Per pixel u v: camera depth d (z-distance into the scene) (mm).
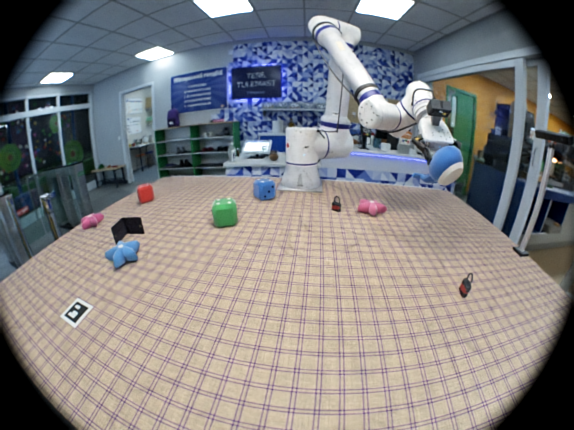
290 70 3181
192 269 513
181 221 758
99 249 555
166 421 177
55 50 1254
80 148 3535
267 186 915
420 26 1741
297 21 2290
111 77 3322
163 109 3611
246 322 375
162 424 171
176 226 722
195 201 940
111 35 1639
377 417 191
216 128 3694
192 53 3134
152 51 2717
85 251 534
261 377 271
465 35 1365
